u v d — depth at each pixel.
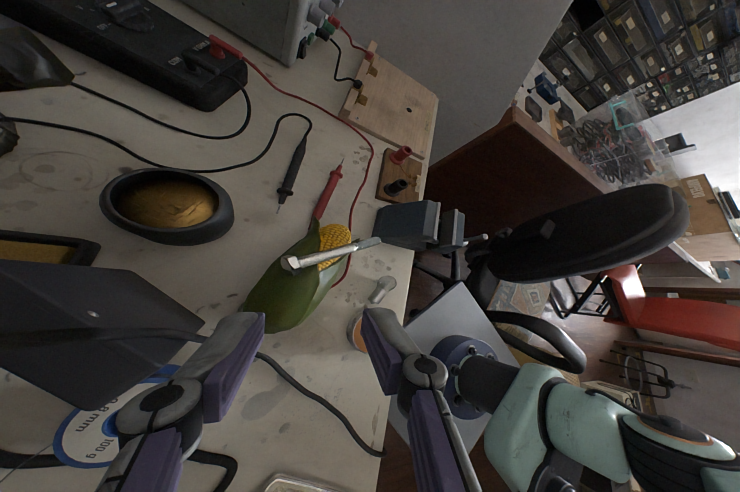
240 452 0.178
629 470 0.246
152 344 0.099
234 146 0.235
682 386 1.764
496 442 0.266
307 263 0.172
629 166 0.797
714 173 1.617
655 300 1.685
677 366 2.421
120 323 0.096
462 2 0.310
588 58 0.972
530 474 0.255
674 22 0.800
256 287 0.179
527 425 0.272
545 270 0.553
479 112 0.479
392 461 0.931
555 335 0.587
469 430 0.442
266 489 0.171
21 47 0.153
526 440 0.265
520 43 0.348
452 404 0.386
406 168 0.341
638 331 2.635
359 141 0.323
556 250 0.565
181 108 0.219
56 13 0.165
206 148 0.221
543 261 0.563
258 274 0.216
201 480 0.164
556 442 0.271
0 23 0.172
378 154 0.335
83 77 0.189
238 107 0.248
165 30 0.199
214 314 0.192
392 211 0.277
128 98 0.200
